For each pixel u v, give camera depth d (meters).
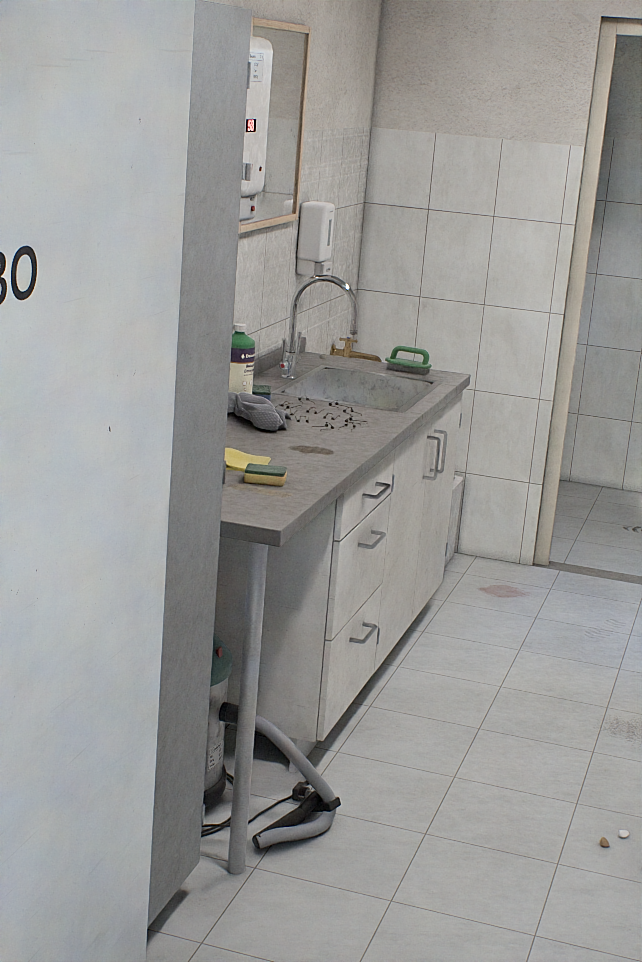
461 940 3.180
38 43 1.186
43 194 1.234
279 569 3.738
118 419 1.453
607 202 6.576
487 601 5.256
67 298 1.306
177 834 3.074
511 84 5.265
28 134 1.194
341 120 5.089
